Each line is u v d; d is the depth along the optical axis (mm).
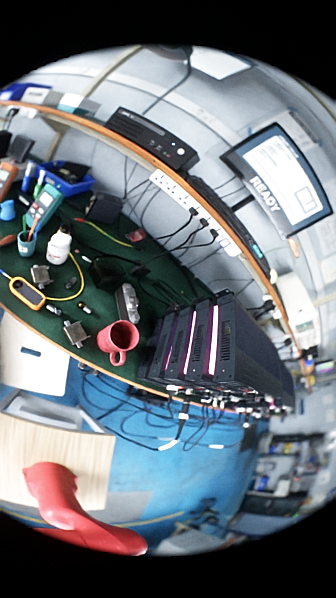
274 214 439
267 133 210
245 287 925
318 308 832
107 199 516
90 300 443
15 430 210
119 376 400
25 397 508
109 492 446
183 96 214
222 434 1381
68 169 506
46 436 261
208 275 962
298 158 231
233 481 1024
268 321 955
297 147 198
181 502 571
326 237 491
